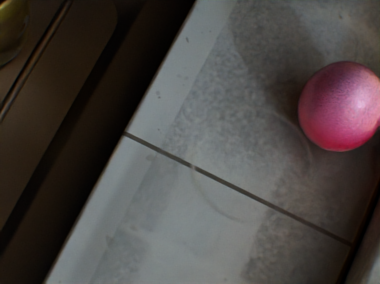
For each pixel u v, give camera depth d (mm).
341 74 454
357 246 497
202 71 510
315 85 463
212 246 477
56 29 699
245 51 517
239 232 482
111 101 679
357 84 450
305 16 530
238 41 519
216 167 492
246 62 515
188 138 496
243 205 487
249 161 496
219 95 506
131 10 707
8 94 676
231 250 478
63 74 689
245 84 510
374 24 534
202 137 497
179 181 487
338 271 482
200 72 509
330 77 457
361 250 477
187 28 518
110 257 469
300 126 487
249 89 510
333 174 499
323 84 458
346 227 490
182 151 493
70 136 666
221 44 517
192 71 509
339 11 534
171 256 473
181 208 482
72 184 655
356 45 528
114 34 704
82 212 475
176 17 709
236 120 503
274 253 480
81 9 708
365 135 466
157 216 479
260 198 489
